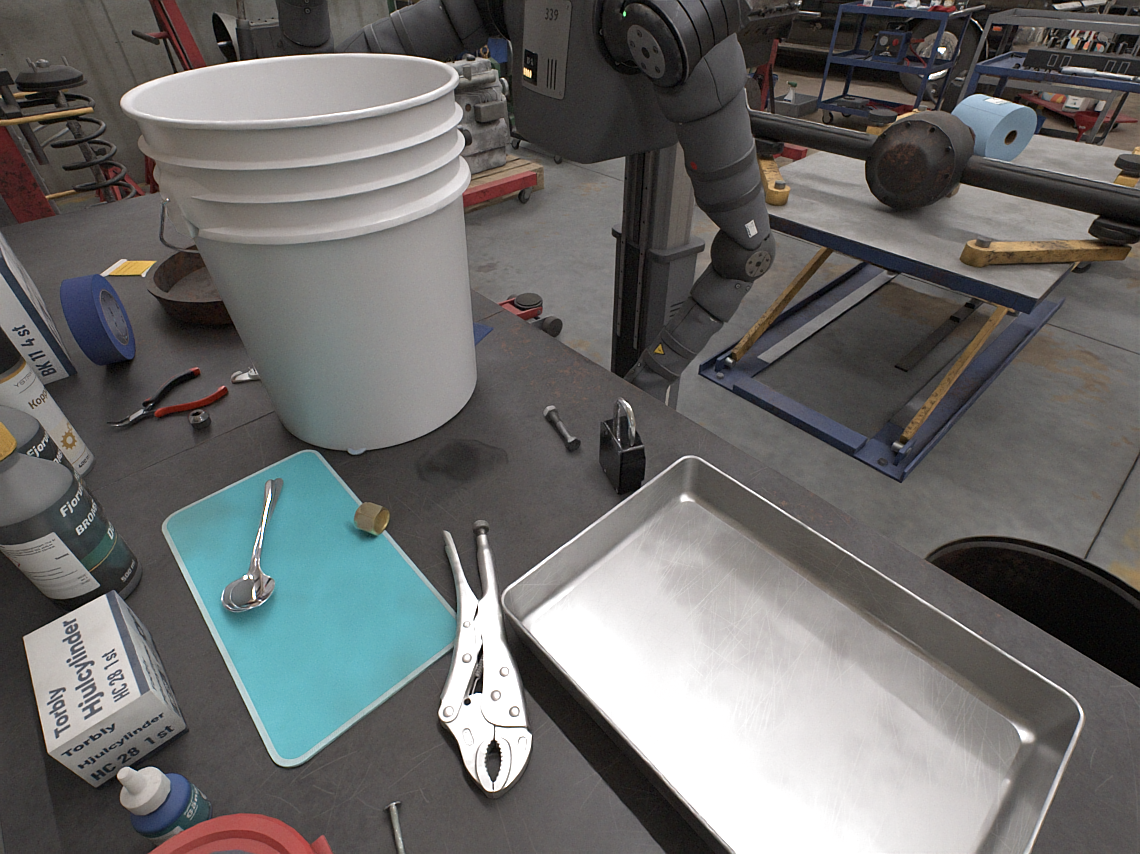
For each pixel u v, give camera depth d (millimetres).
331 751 453
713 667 496
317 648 514
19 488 462
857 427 2084
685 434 725
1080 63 2757
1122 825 410
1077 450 1982
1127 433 2043
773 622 526
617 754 449
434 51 978
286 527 617
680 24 623
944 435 2044
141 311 972
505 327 920
